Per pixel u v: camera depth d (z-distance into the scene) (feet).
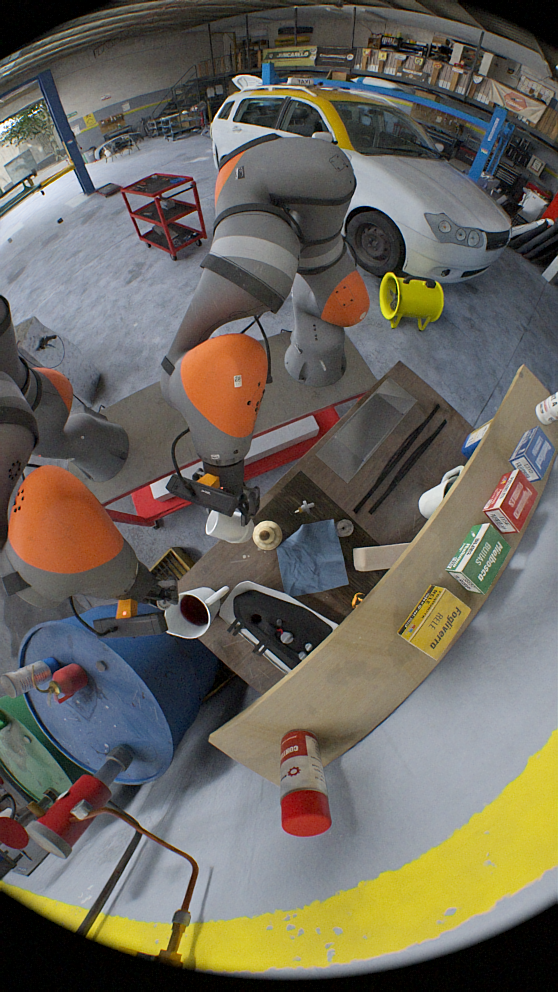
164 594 1.496
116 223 8.337
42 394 1.616
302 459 2.778
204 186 9.051
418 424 2.901
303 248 1.393
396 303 6.060
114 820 1.230
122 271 7.239
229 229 0.938
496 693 0.785
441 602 1.211
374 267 6.808
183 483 1.400
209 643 2.341
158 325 6.540
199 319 1.215
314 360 2.975
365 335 6.527
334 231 1.309
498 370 6.492
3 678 1.112
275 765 1.104
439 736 0.819
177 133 13.235
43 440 1.884
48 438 1.924
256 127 4.654
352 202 5.418
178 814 1.171
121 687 1.747
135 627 1.108
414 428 2.888
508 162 9.833
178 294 6.834
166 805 1.371
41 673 1.462
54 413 1.890
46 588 0.712
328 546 2.576
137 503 4.720
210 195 8.680
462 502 1.499
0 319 0.809
